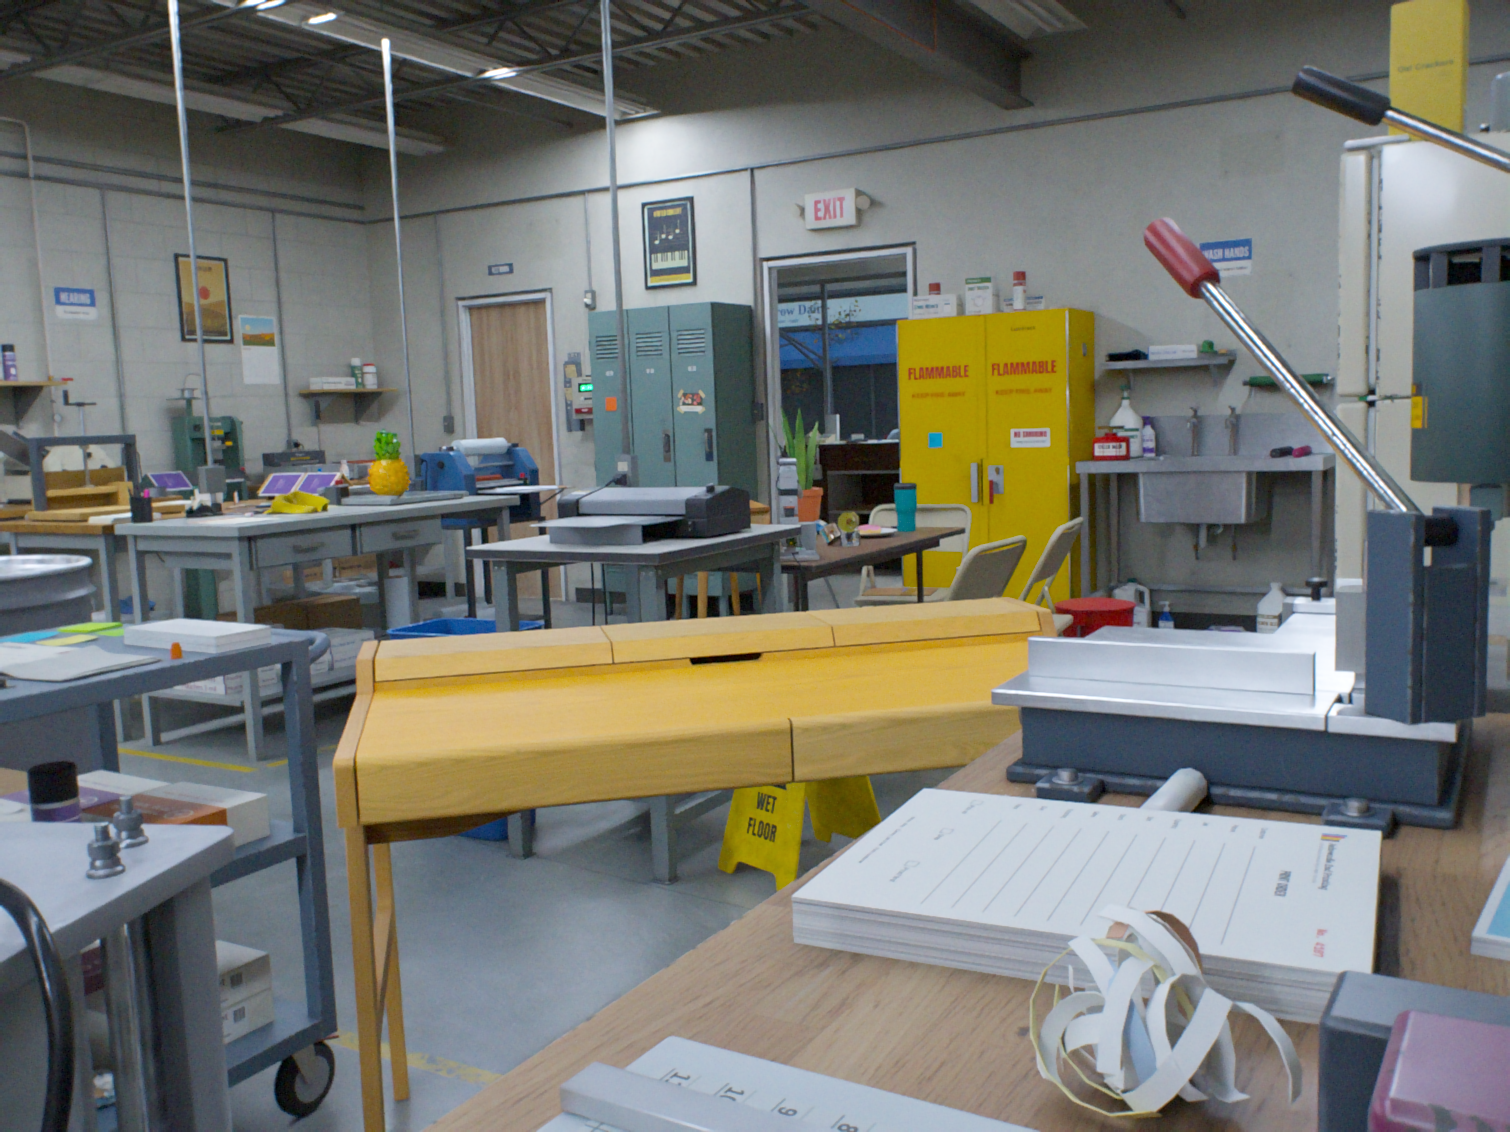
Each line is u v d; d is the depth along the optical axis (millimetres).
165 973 1083
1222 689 968
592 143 8309
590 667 2195
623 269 8302
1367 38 6105
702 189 7952
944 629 2335
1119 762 965
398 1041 2327
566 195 8454
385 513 5292
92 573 7641
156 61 7637
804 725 1821
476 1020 2663
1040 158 6920
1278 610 6304
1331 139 6228
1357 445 912
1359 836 769
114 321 7707
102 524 5087
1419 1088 354
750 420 7900
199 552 4954
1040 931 649
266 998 2264
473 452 6666
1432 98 2247
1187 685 982
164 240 7988
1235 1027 597
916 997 639
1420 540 830
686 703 1951
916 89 7213
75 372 7522
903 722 1851
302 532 4987
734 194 7848
